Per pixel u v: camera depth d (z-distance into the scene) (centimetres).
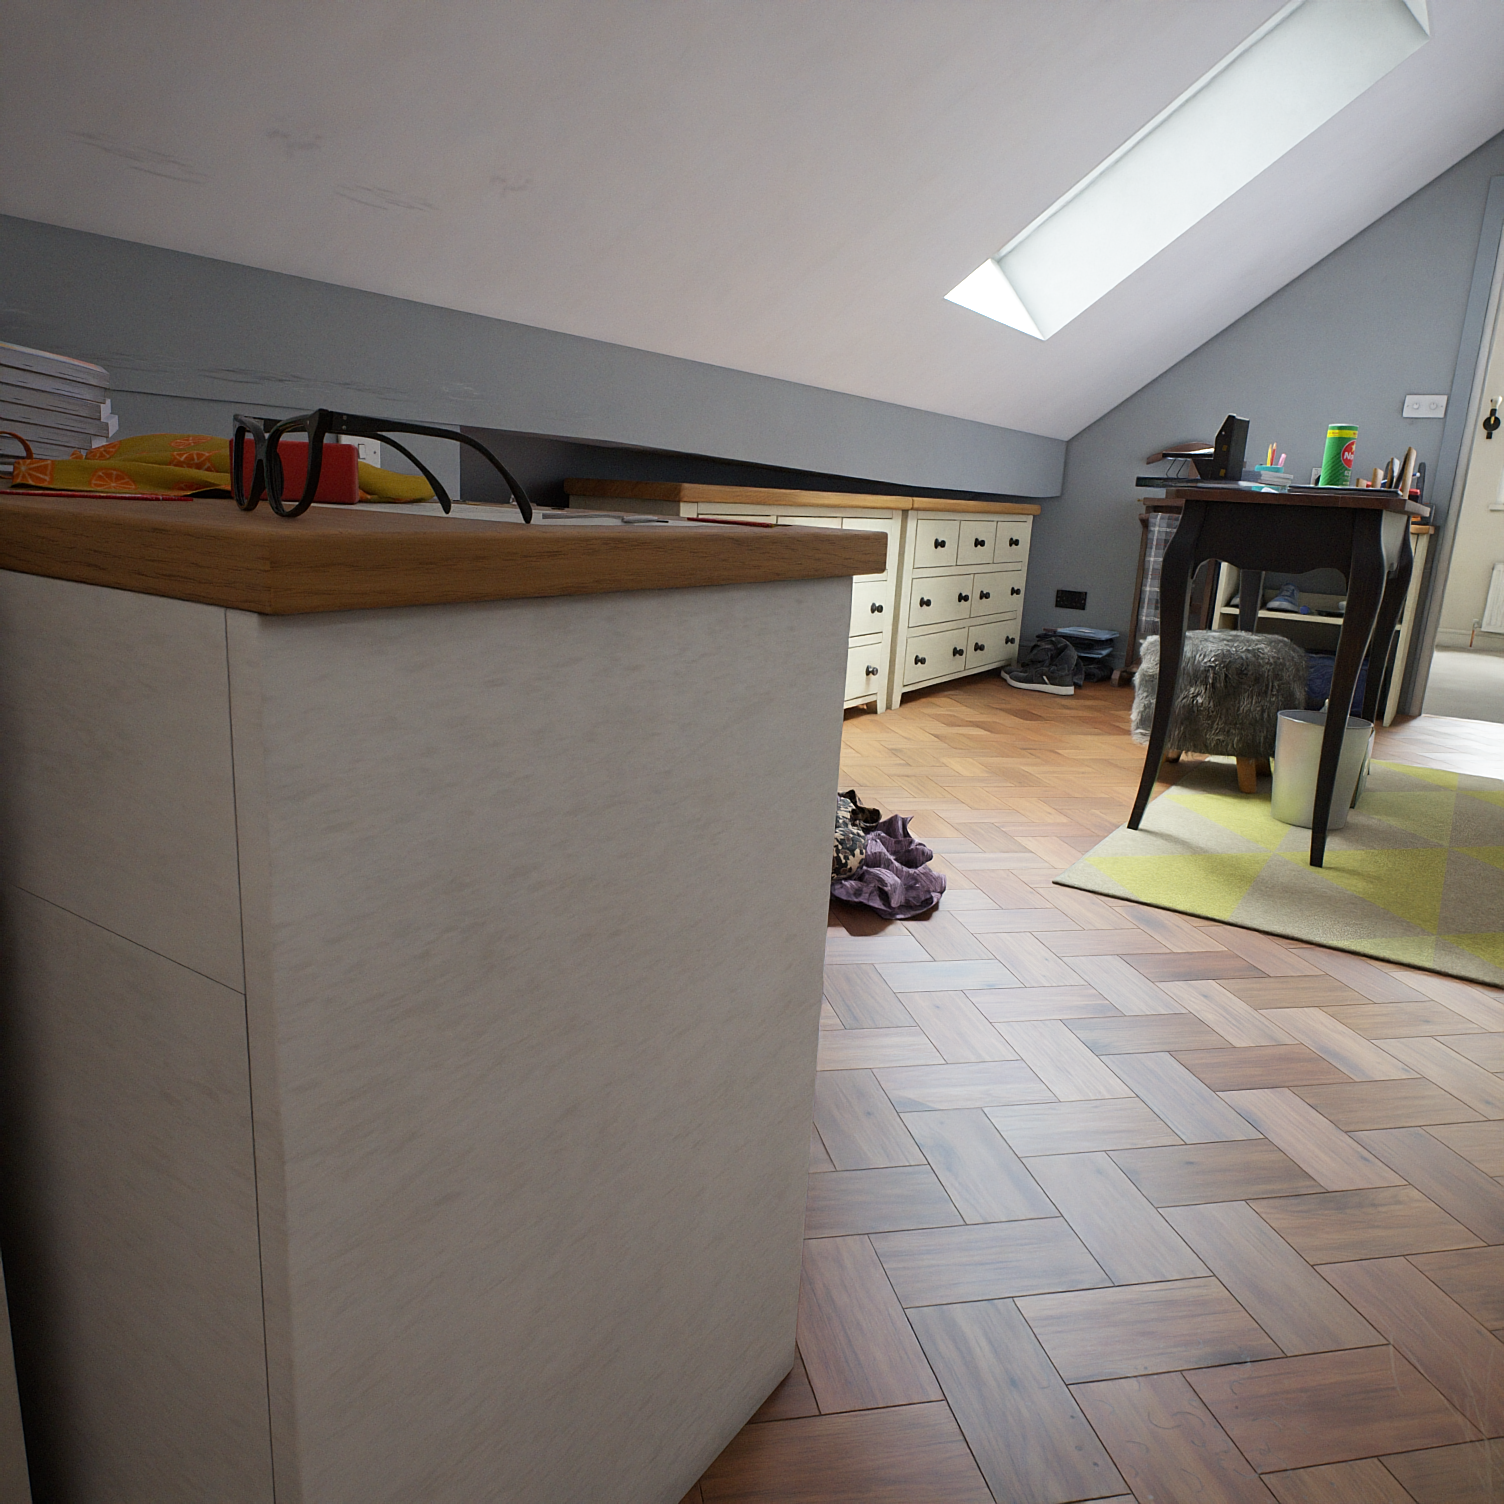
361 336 201.9
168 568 46.0
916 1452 92.5
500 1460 66.3
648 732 66.1
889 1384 99.5
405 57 160.2
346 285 197.3
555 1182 66.1
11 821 58.2
